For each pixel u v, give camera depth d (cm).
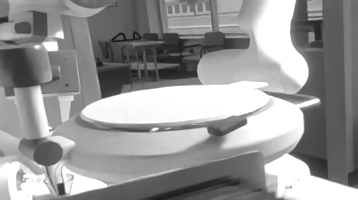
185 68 730.1
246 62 92.0
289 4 95.8
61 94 81.8
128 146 25.7
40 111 26.4
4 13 140.0
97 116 29.7
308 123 300.4
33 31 75.2
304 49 296.8
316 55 280.4
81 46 155.9
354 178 269.9
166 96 33.9
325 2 246.8
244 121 25.4
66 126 31.0
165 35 782.7
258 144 25.9
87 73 158.7
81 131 28.6
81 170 27.1
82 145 27.1
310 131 300.8
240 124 25.2
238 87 35.7
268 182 98.0
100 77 419.0
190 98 32.3
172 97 33.2
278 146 26.9
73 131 29.3
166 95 34.4
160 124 26.5
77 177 93.5
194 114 27.8
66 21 152.1
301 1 601.5
